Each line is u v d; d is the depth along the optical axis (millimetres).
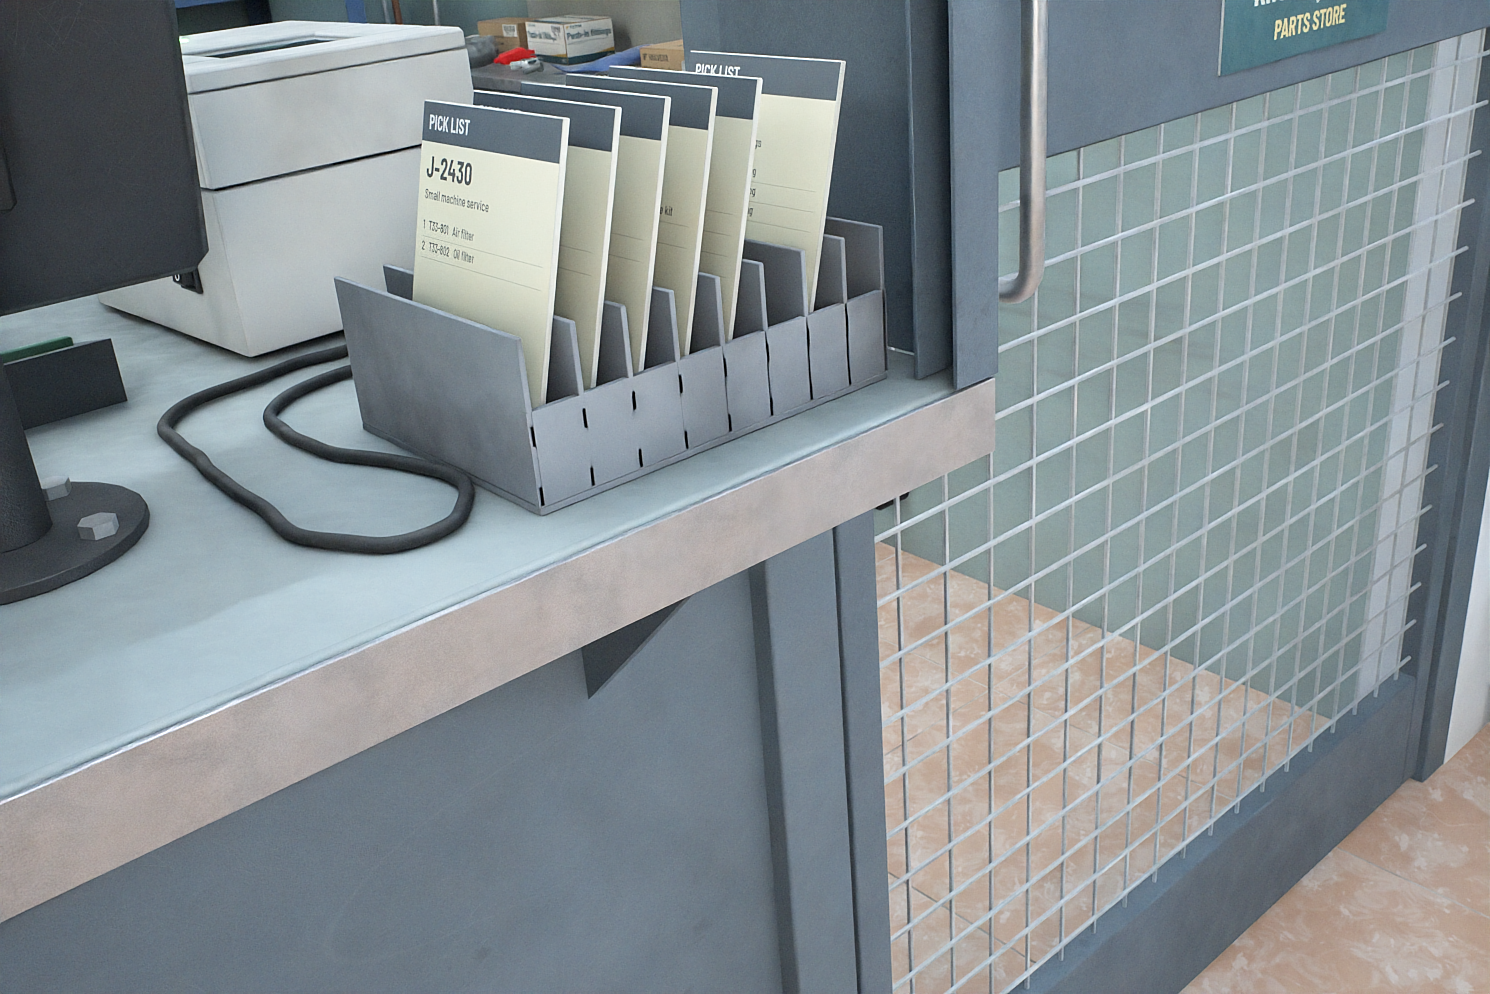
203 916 693
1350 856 1674
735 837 946
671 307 574
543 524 552
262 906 714
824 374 644
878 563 2448
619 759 854
